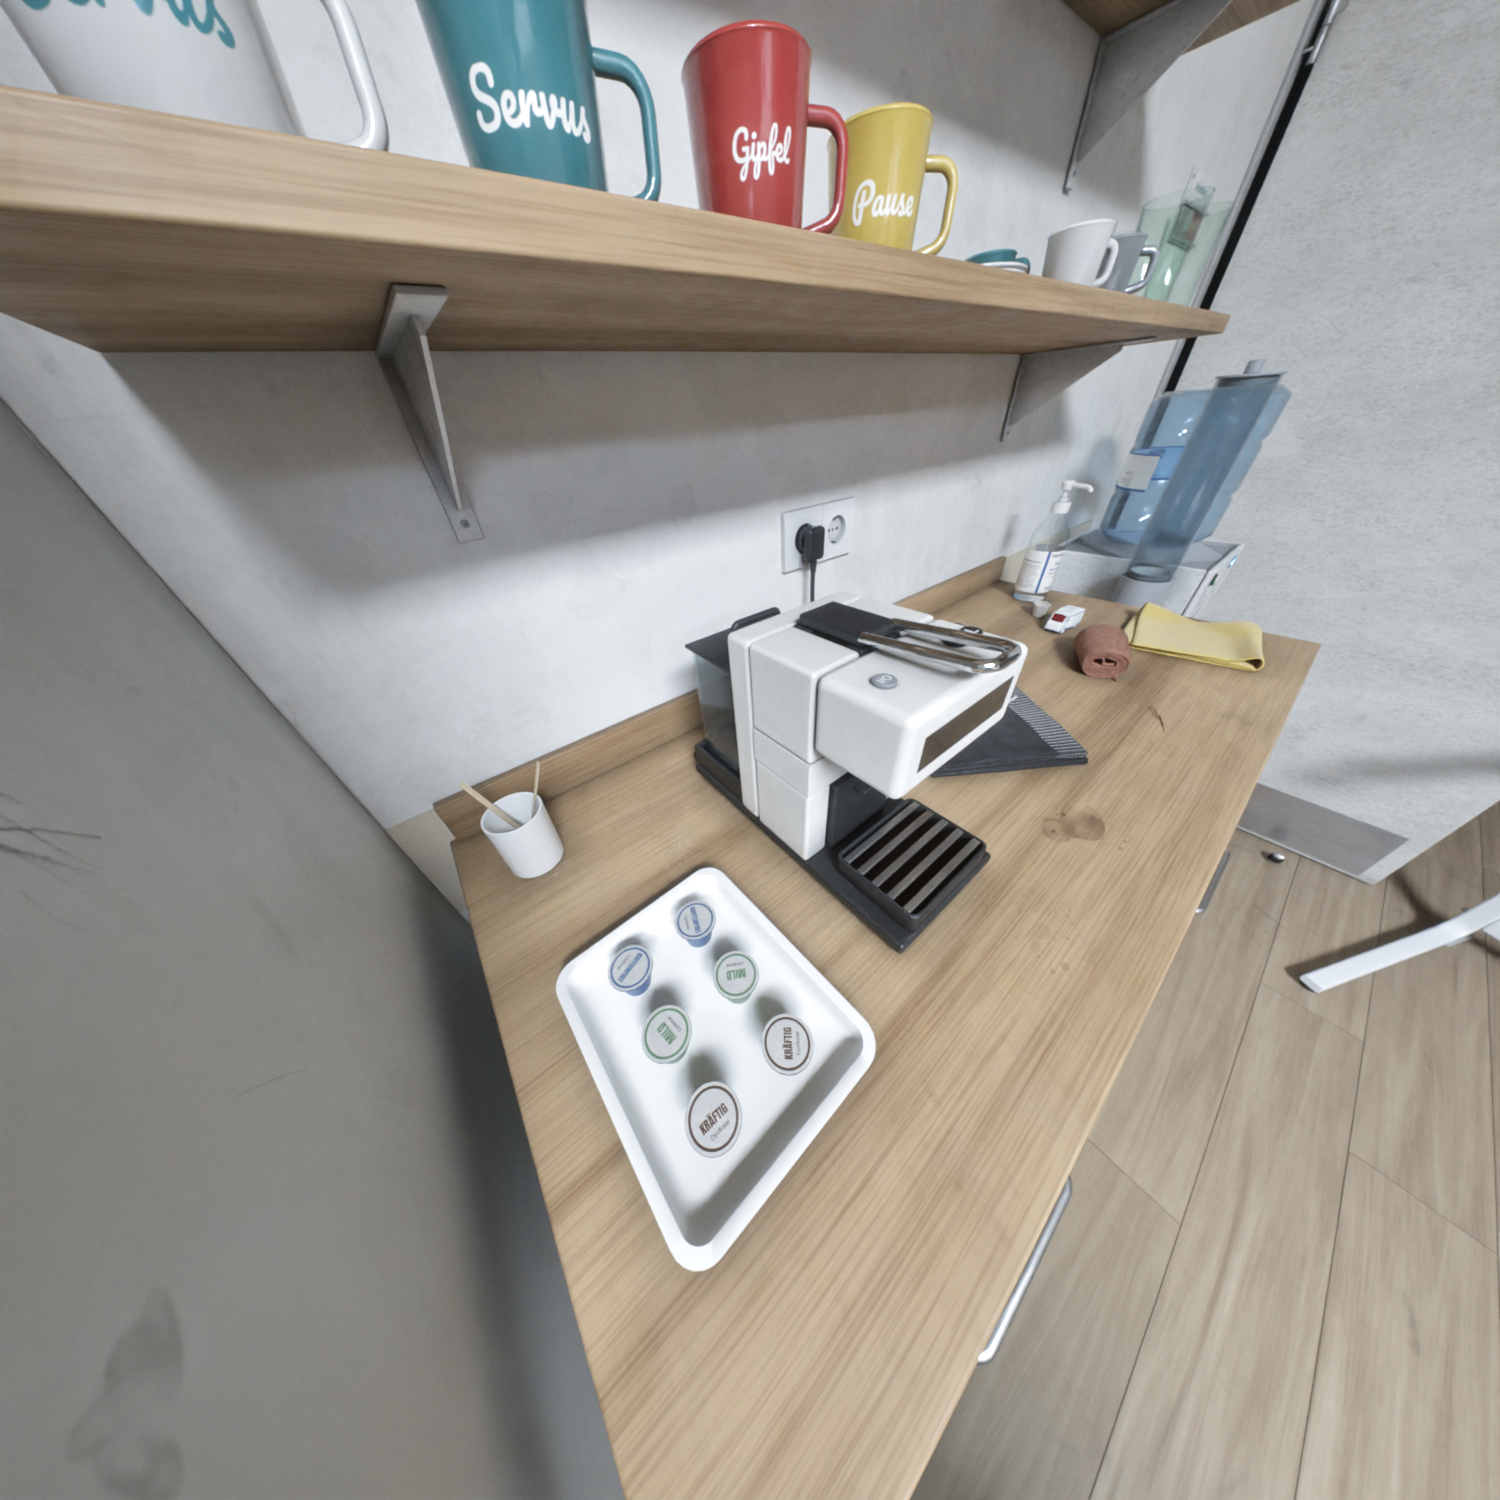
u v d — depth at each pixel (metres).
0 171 0.106
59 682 0.180
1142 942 0.359
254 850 0.244
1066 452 1.032
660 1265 0.239
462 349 0.324
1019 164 0.573
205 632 0.313
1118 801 0.483
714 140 0.247
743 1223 0.235
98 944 0.145
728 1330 0.220
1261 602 1.225
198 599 0.308
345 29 0.163
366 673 0.389
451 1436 0.175
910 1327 0.217
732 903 0.404
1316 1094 0.927
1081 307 0.410
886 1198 0.253
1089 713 0.618
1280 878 1.332
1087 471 1.156
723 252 0.209
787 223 0.269
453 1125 0.294
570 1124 0.291
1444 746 1.081
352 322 0.232
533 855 0.438
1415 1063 0.955
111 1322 0.105
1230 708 0.604
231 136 0.122
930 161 0.325
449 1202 0.249
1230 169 0.909
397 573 0.371
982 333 0.472
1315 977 1.067
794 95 0.239
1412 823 1.174
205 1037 0.164
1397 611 1.054
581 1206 0.259
